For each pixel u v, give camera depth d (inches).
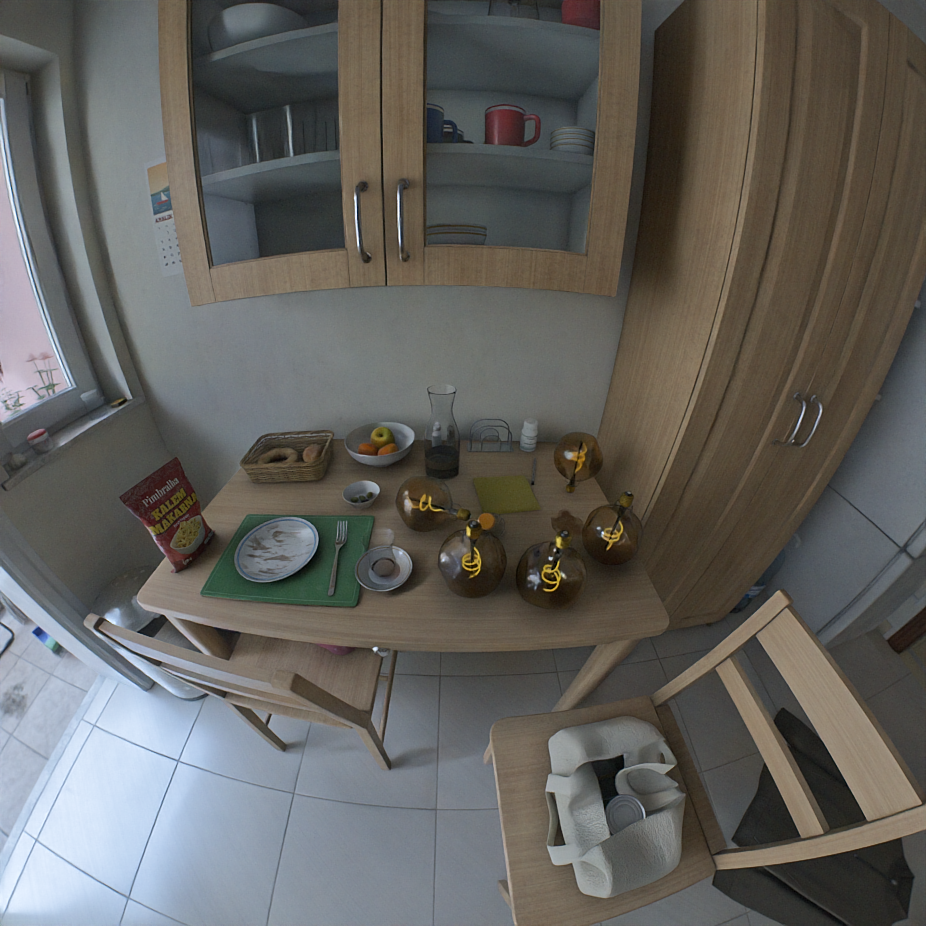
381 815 26.96
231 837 21.96
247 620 19.91
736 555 34.59
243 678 13.04
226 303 33.19
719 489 28.29
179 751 28.76
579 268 21.29
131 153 21.98
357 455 33.54
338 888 19.69
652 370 29.21
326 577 23.53
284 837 23.37
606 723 19.06
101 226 25.88
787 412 23.33
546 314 34.75
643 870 10.84
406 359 37.77
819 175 12.76
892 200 12.08
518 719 23.95
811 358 20.37
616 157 16.82
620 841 12.20
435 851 23.93
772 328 19.46
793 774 10.88
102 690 32.18
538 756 21.17
